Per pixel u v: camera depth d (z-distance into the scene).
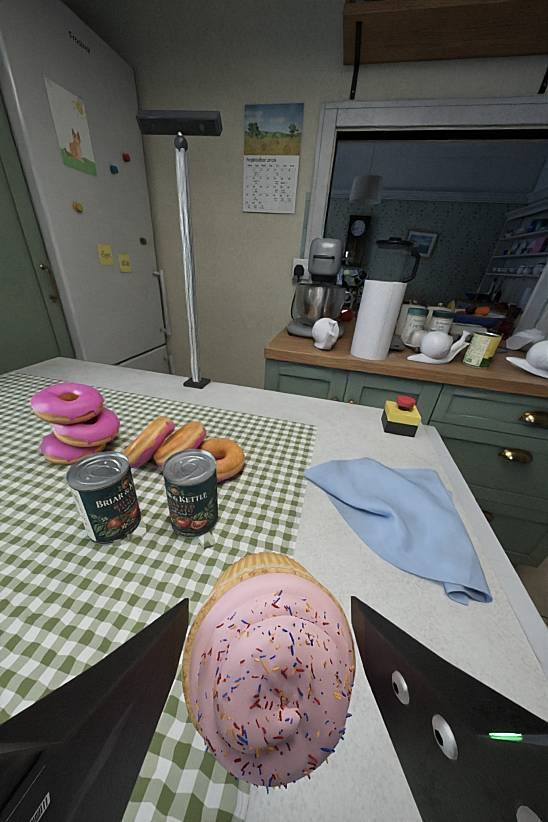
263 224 1.320
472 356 0.908
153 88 1.188
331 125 1.097
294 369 0.985
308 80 1.066
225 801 0.194
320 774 0.208
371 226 4.149
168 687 0.084
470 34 0.854
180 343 1.715
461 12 0.785
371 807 0.197
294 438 0.604
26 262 0.940
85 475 0.327
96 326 1.191
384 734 0.228
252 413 0.692
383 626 0.083
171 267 1.516
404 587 0.335
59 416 0.432
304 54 1.038
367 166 3.855
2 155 0.824
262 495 0.451
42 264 0.984
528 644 0.291
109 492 0.321
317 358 0.926
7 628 0.273
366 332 0.880
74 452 0.468
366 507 0.420
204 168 1.275
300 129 1.131
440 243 4.046
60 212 0.965
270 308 1.489
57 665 0.251
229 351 1.661
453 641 0.289
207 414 0.671
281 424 0.653
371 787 0.204
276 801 0.196
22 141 0.840
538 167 3.478
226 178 1.272
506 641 0.292
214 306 1.557
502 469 0.977
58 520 0.384
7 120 0.821
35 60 0.822
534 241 3.323
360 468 0.485
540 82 0.938
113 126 1.108
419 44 0.906
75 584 0.313
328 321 0.893
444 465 0.561
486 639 0.293
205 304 1.565
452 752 0.053
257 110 1.136
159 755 0.210
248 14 1.026
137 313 1.421
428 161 3.688
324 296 1.024
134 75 1.164
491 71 0.952
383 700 0.078
